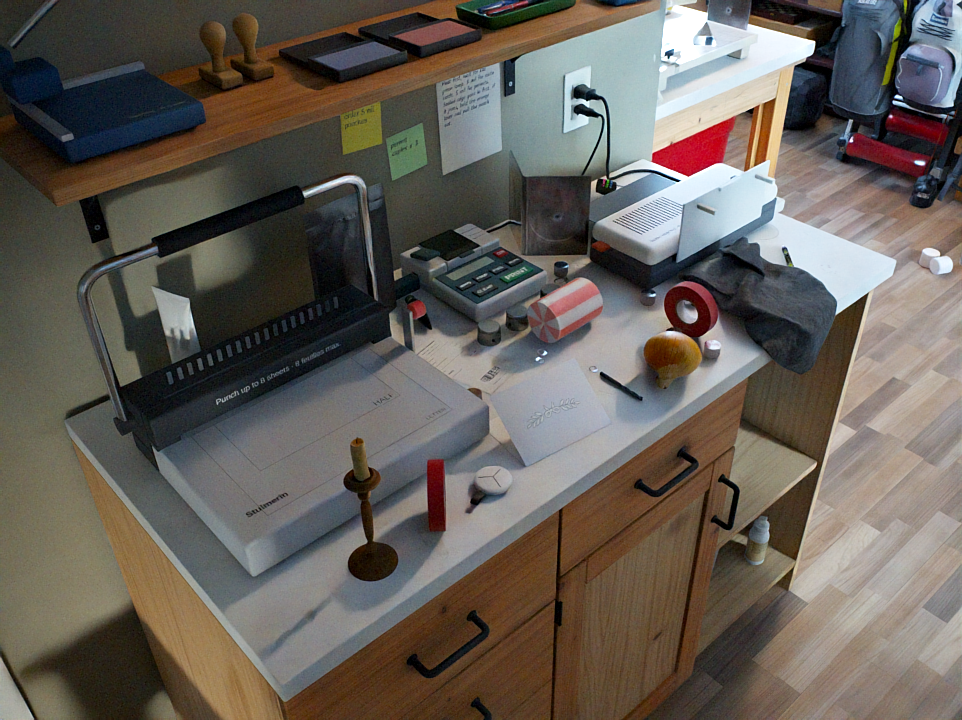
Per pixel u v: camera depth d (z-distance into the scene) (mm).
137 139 1008
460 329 1476
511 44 1269
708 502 1542
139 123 1002
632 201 1730
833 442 2573
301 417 1219
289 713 1006
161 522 1152
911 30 3535
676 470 1403
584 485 1216
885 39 3458
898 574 2199
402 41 1244
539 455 1230
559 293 1427
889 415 2660
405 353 1329
